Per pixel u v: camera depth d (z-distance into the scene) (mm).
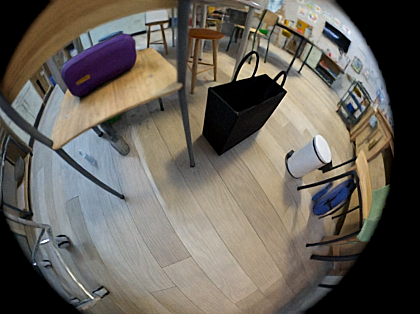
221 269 387
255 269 368
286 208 531
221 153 659
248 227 496
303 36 720
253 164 662
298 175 583
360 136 586
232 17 626
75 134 191
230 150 699
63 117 214
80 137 695
